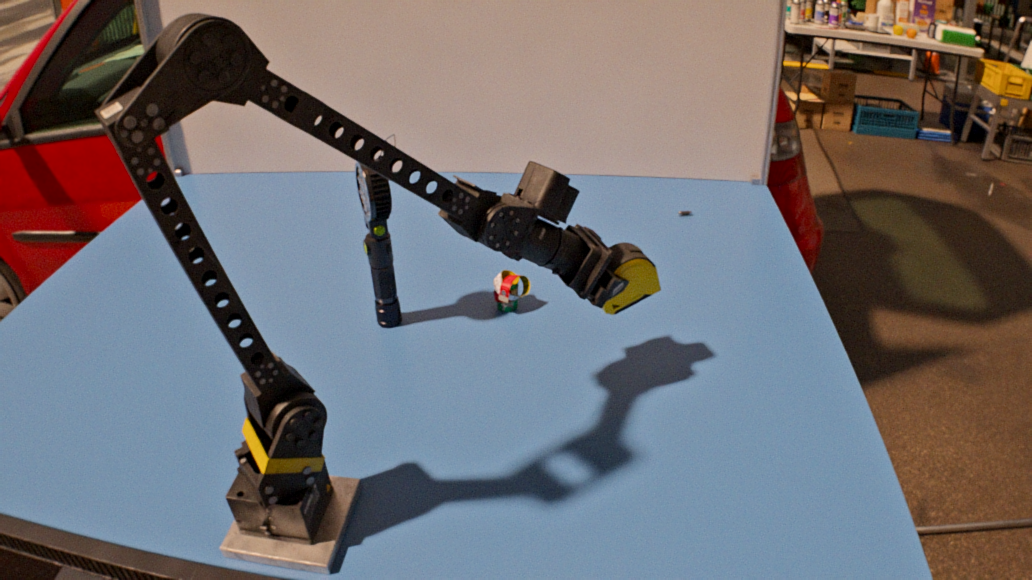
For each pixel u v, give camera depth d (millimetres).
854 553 735
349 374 1066
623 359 1080
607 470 880
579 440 930
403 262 1366
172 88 495
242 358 663
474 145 1720
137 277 1353
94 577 1351
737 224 1474
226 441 937
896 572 703
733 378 1029
